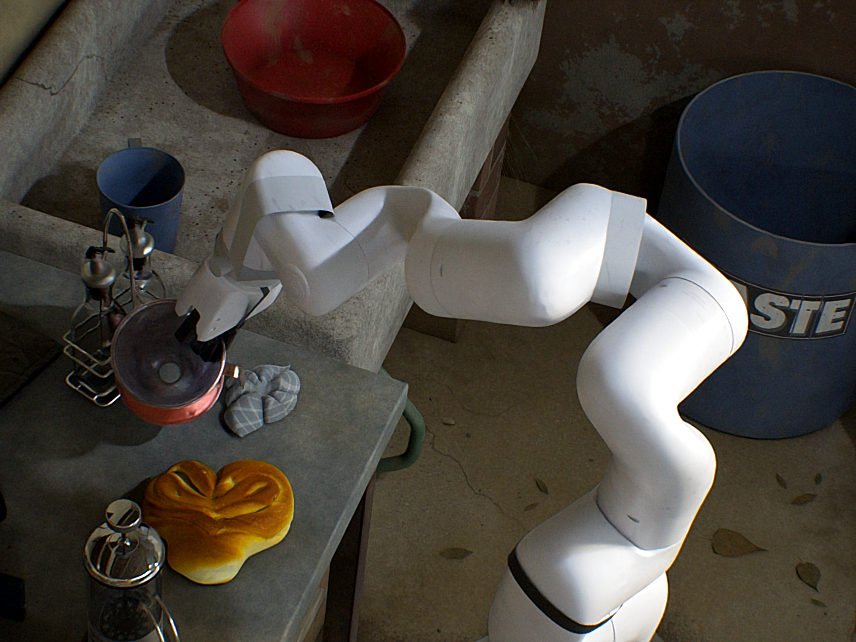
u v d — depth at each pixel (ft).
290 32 9.937
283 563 6.939
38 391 7.356
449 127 8.942
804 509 10.758
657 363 5.378
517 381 11.187
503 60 9.430
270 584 6.875
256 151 9.482
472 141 9.296
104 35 9.437
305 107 9.335
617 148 11.879
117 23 9.550
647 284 5.705
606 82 11.590
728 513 10.692
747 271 10.236
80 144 9.404
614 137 11.833
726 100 10.929
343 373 7.550
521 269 5.495
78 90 9.334
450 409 11.004
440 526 10.459
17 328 7.515
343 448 7.306
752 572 10.443
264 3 9.794
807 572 10.469
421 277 5.771
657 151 11.795
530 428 10.965
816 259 10.074
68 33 9.140
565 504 10.632
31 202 9.117
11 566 6.827
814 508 10.769
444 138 8.892
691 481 5.505
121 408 7.337
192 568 6.792
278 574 6.906
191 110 9.634
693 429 5.585
